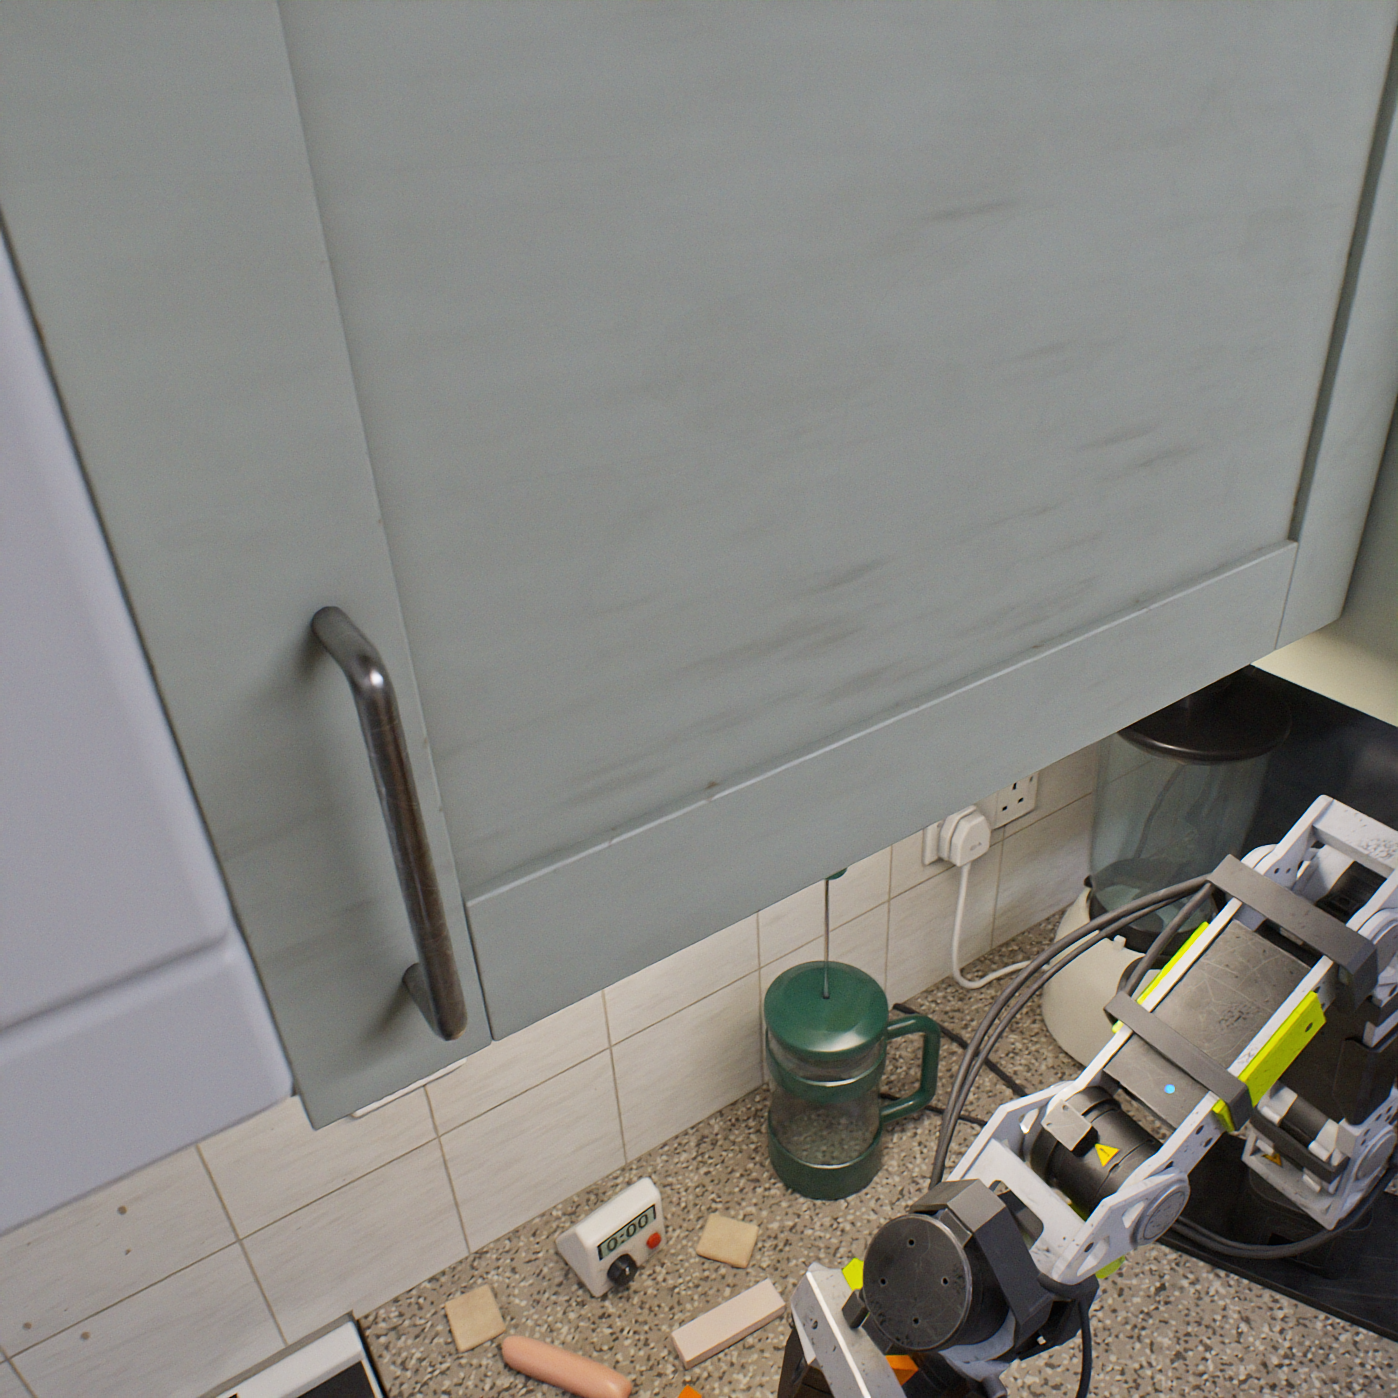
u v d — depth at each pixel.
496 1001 0.386
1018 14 0.348
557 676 0.353
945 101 0.347
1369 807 0.976
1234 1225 0.887
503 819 0.365
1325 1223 0.814
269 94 0.239
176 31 0.226
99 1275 0.718
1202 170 0.425
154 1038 0.138
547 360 0.308
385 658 0.310
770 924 0.959
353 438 0.280
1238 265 0.461
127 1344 0.754
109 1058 0.136
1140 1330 0.833
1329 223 0.485
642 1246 0.889
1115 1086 0.644
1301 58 0.431
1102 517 0.479
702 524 0.361
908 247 0.362
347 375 0.273
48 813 0.120
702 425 0.346
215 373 0.256
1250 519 0.547
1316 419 0.542
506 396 0.306
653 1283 0.887
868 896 1.022
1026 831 1.130
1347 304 0.512
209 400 0.258
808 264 0.343
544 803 0.371
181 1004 0.138
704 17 0.293
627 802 0.392
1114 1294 0.858
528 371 0.307
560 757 0.367
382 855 0.336
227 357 0.256
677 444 0.343
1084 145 0.386
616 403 0.326
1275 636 0.596
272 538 0.279
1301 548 0.573
